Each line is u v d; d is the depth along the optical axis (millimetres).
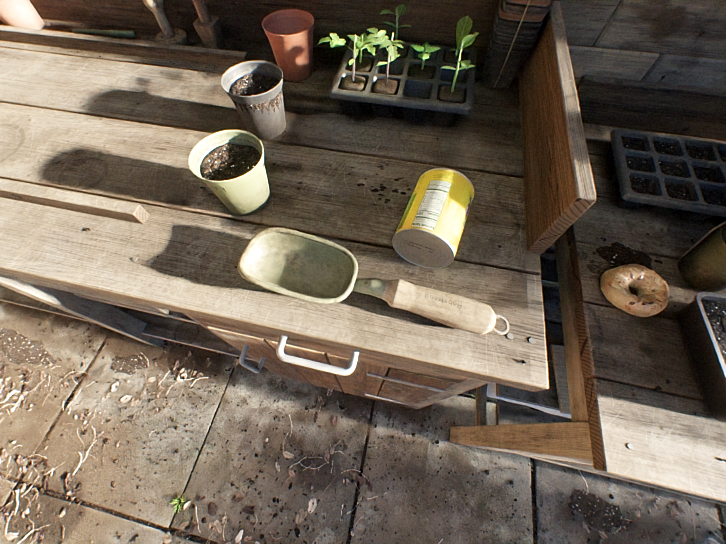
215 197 463
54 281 413
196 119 550
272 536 966
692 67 575
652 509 985
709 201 513
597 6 531
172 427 1120
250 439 1098
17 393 1182
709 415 402
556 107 399
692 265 476
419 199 366
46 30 663
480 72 603
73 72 628
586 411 453
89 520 995
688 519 971
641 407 408
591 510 982
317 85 594
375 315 370
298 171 486
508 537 958
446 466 1049
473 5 540
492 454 1064
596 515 976
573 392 490
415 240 357
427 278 392
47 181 485
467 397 1155
